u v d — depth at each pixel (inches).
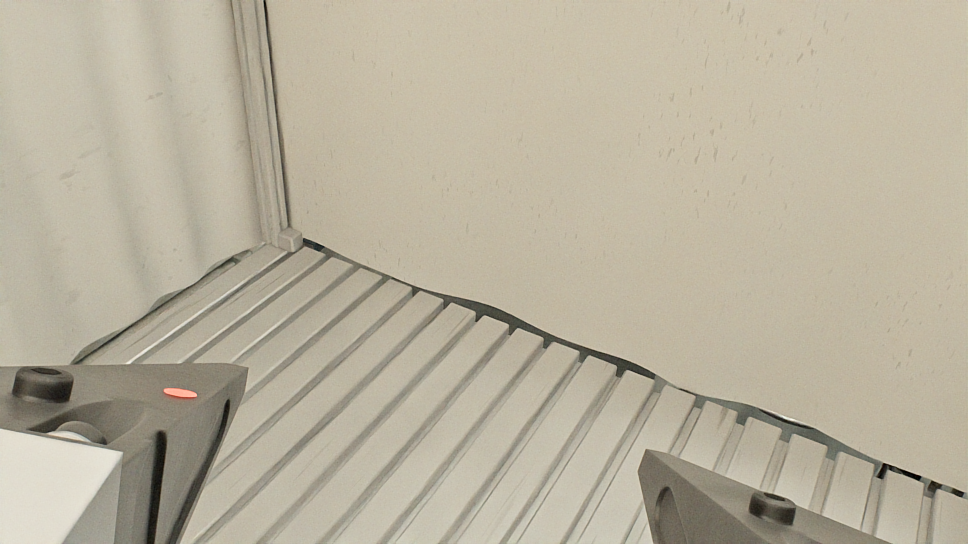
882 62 19.82
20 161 23.53
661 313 26.62
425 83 26.68
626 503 23.32
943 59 19.10
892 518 23.26
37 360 25.79
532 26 23.94
